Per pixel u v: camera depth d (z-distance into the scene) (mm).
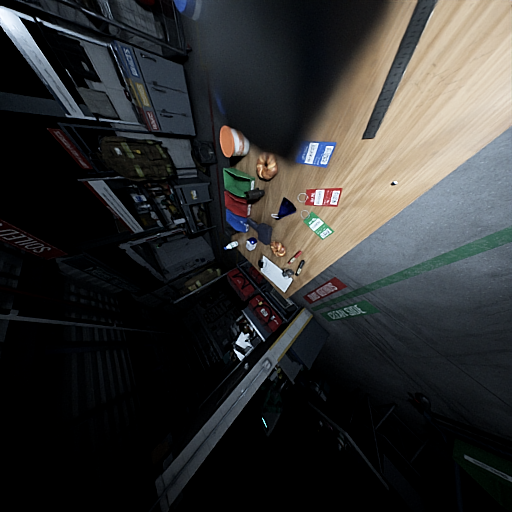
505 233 612
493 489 950
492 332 787
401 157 260
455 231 716
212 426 1262
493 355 829
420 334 1091
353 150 308
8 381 1436
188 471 1090
